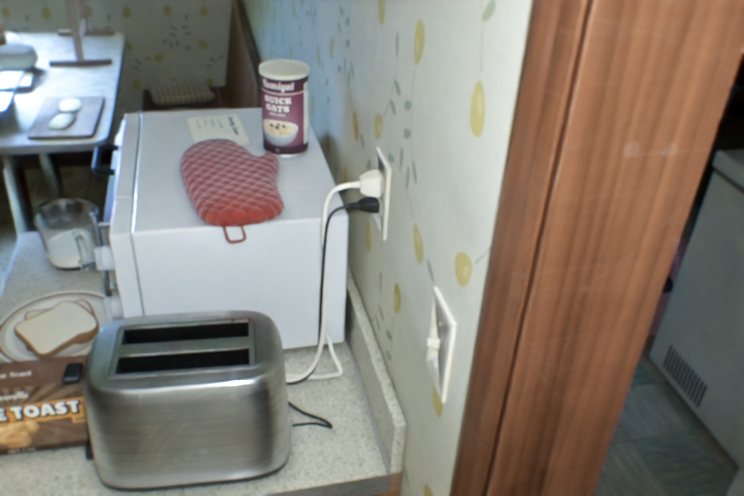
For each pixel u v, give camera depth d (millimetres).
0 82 2361
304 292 1162
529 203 532
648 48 466
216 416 914
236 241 1020
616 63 466
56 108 2437
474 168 660
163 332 983
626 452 2274
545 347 599
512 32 557
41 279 1371
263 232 1081
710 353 2277
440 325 783
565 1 454
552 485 713
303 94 1220
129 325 975
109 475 952
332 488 1011
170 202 1110
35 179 3575
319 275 1150
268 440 962
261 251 1099
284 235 1093
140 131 1327
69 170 3675
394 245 973
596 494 2130
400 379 1004
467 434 701
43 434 1010
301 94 1215
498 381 626
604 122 489
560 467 699
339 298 1186
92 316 1235
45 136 2252
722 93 499
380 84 973
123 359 927
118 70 2820
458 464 734
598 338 609
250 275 1119
